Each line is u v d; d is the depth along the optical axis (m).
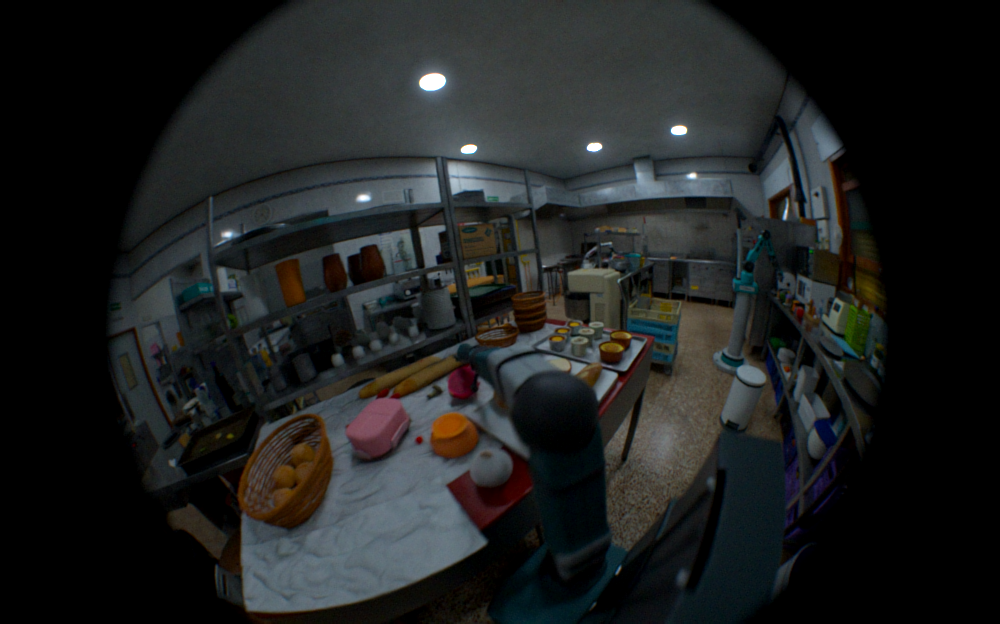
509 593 0.261
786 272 0.993
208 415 0.528
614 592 0.166
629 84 1.290
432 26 0.600
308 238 0.813
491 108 1.999
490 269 9.027
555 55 1.038
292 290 0.726
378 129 1.902
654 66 0.857
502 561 0.724
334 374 0.834
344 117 1.409
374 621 0.160
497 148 3.268
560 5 0.410
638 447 1.217
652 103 1.535
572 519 0.202
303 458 0.422
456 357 0.774
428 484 0.405
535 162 4.130
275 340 2.346
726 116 1.094
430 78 1.236
